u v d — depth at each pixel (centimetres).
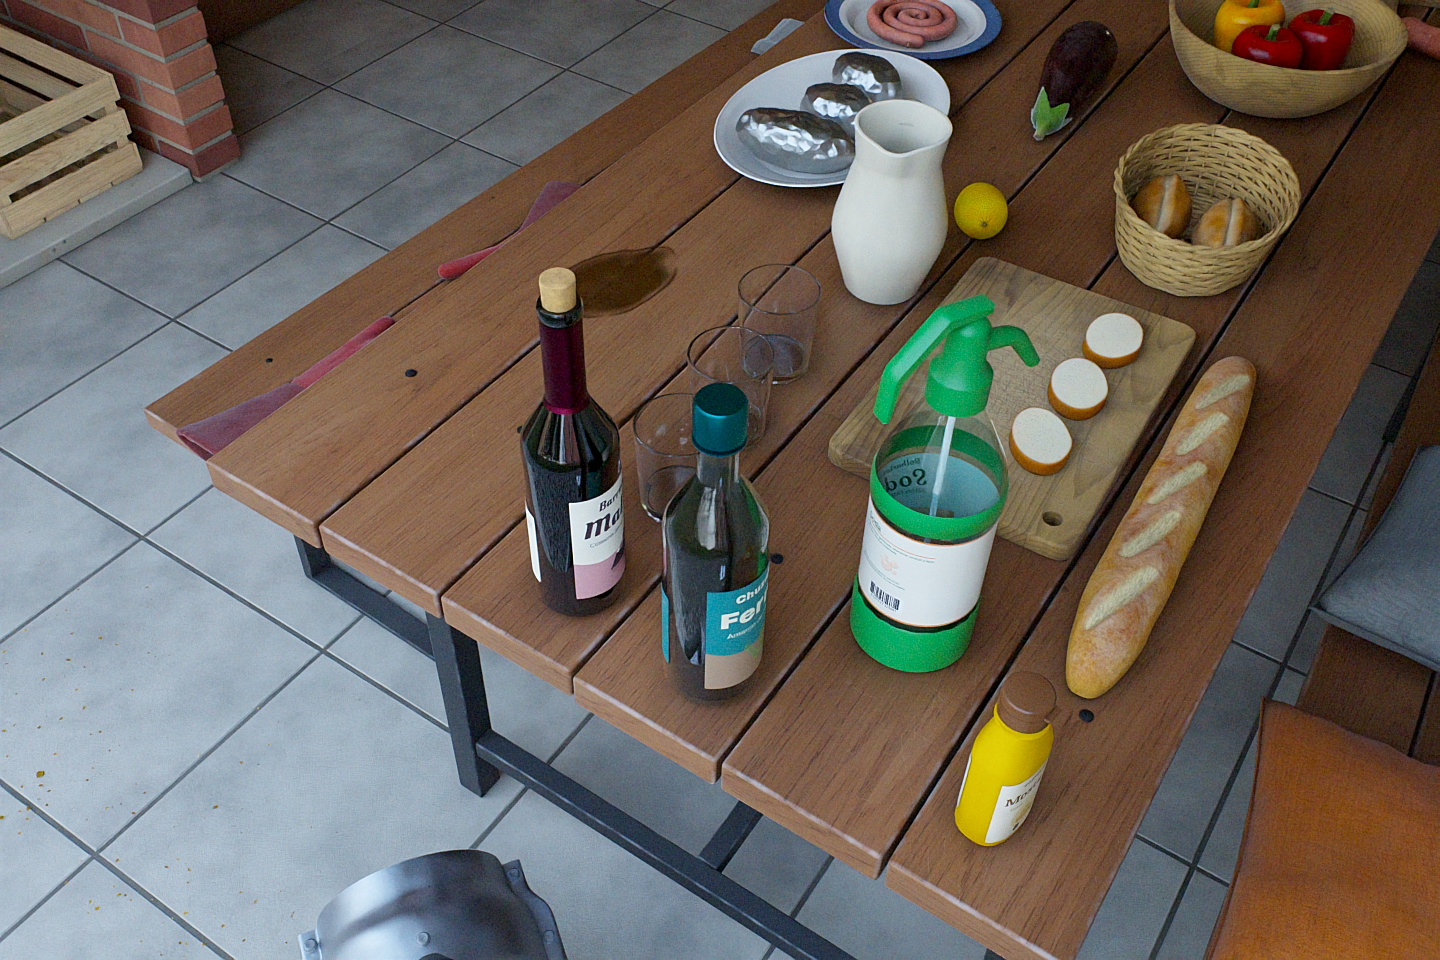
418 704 192.9
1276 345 136.6
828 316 138.6
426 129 304.8
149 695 193.2
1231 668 200.6
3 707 191.3
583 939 168.2
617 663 106.3
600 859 176.0
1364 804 121.9
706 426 85.2
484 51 331.4
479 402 128.0
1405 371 250.7
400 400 128.0
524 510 118.1
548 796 169.7
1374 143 164.8
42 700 192.3
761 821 180.5
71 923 168.8
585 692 105.3
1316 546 218.7
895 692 104.8
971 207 145.0
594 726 190.7
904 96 169.1
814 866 176.0
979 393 88.9
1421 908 114.5
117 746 187.0
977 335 86.2
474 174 292.1
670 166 158.4
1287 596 210.9
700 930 169.4
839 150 152.7
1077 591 112.7
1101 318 133.6
